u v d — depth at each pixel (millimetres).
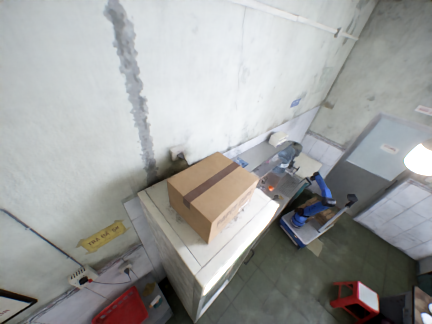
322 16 1306
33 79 446
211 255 701
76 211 747
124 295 1396
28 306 831
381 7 2018
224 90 988
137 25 537
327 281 2371
